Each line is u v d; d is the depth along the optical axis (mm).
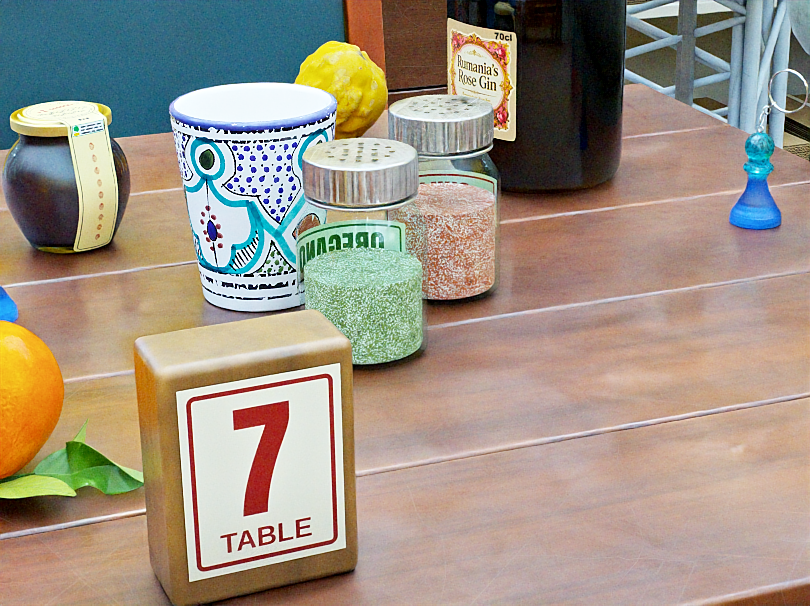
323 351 572
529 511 650
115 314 854
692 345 804
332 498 591
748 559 613
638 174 1073
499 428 720
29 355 660
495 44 998
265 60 1424
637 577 602
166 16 1391
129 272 913
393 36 2715
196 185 833
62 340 822
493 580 601
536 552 620
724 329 823
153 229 982
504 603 586
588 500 657
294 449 579
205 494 571
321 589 597
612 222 982
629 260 919
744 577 601
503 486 670
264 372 565
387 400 749
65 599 593
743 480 672
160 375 552
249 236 833
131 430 724
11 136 1373
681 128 1176
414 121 828
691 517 643
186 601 582
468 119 828
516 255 930
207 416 561
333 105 838
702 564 610
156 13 1388
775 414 730
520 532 634
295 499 586
